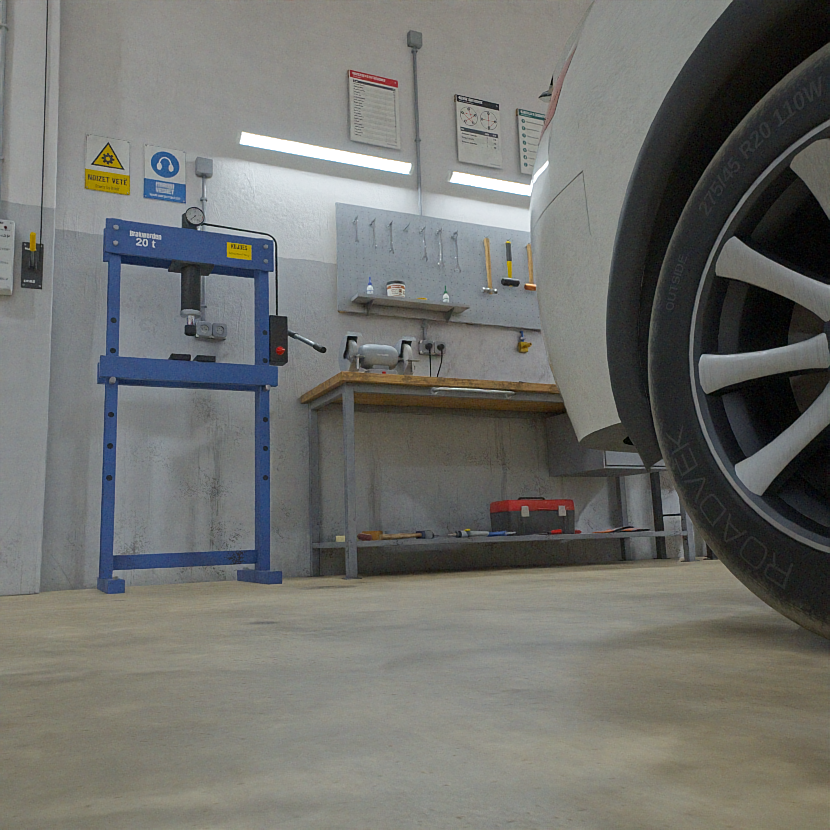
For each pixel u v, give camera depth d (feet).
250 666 3.342
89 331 12.158
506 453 14.919
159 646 4.182
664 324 4.036
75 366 11.994
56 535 11.522
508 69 16.415
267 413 11.787
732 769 1.679
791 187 3.551
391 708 2.388
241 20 14.065
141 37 13.255
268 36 14.235
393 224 14.532
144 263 11.723
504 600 6.404
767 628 4.063
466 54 16.023
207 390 12.759
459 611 5.549
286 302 13.564
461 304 14.443
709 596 6.181
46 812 1.567
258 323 12.028
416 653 3.538
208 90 13.595
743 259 3.687
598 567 12.482
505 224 15.761
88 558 11.648
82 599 8.907
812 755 1.771
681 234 3.958
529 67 16.658
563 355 5.246
